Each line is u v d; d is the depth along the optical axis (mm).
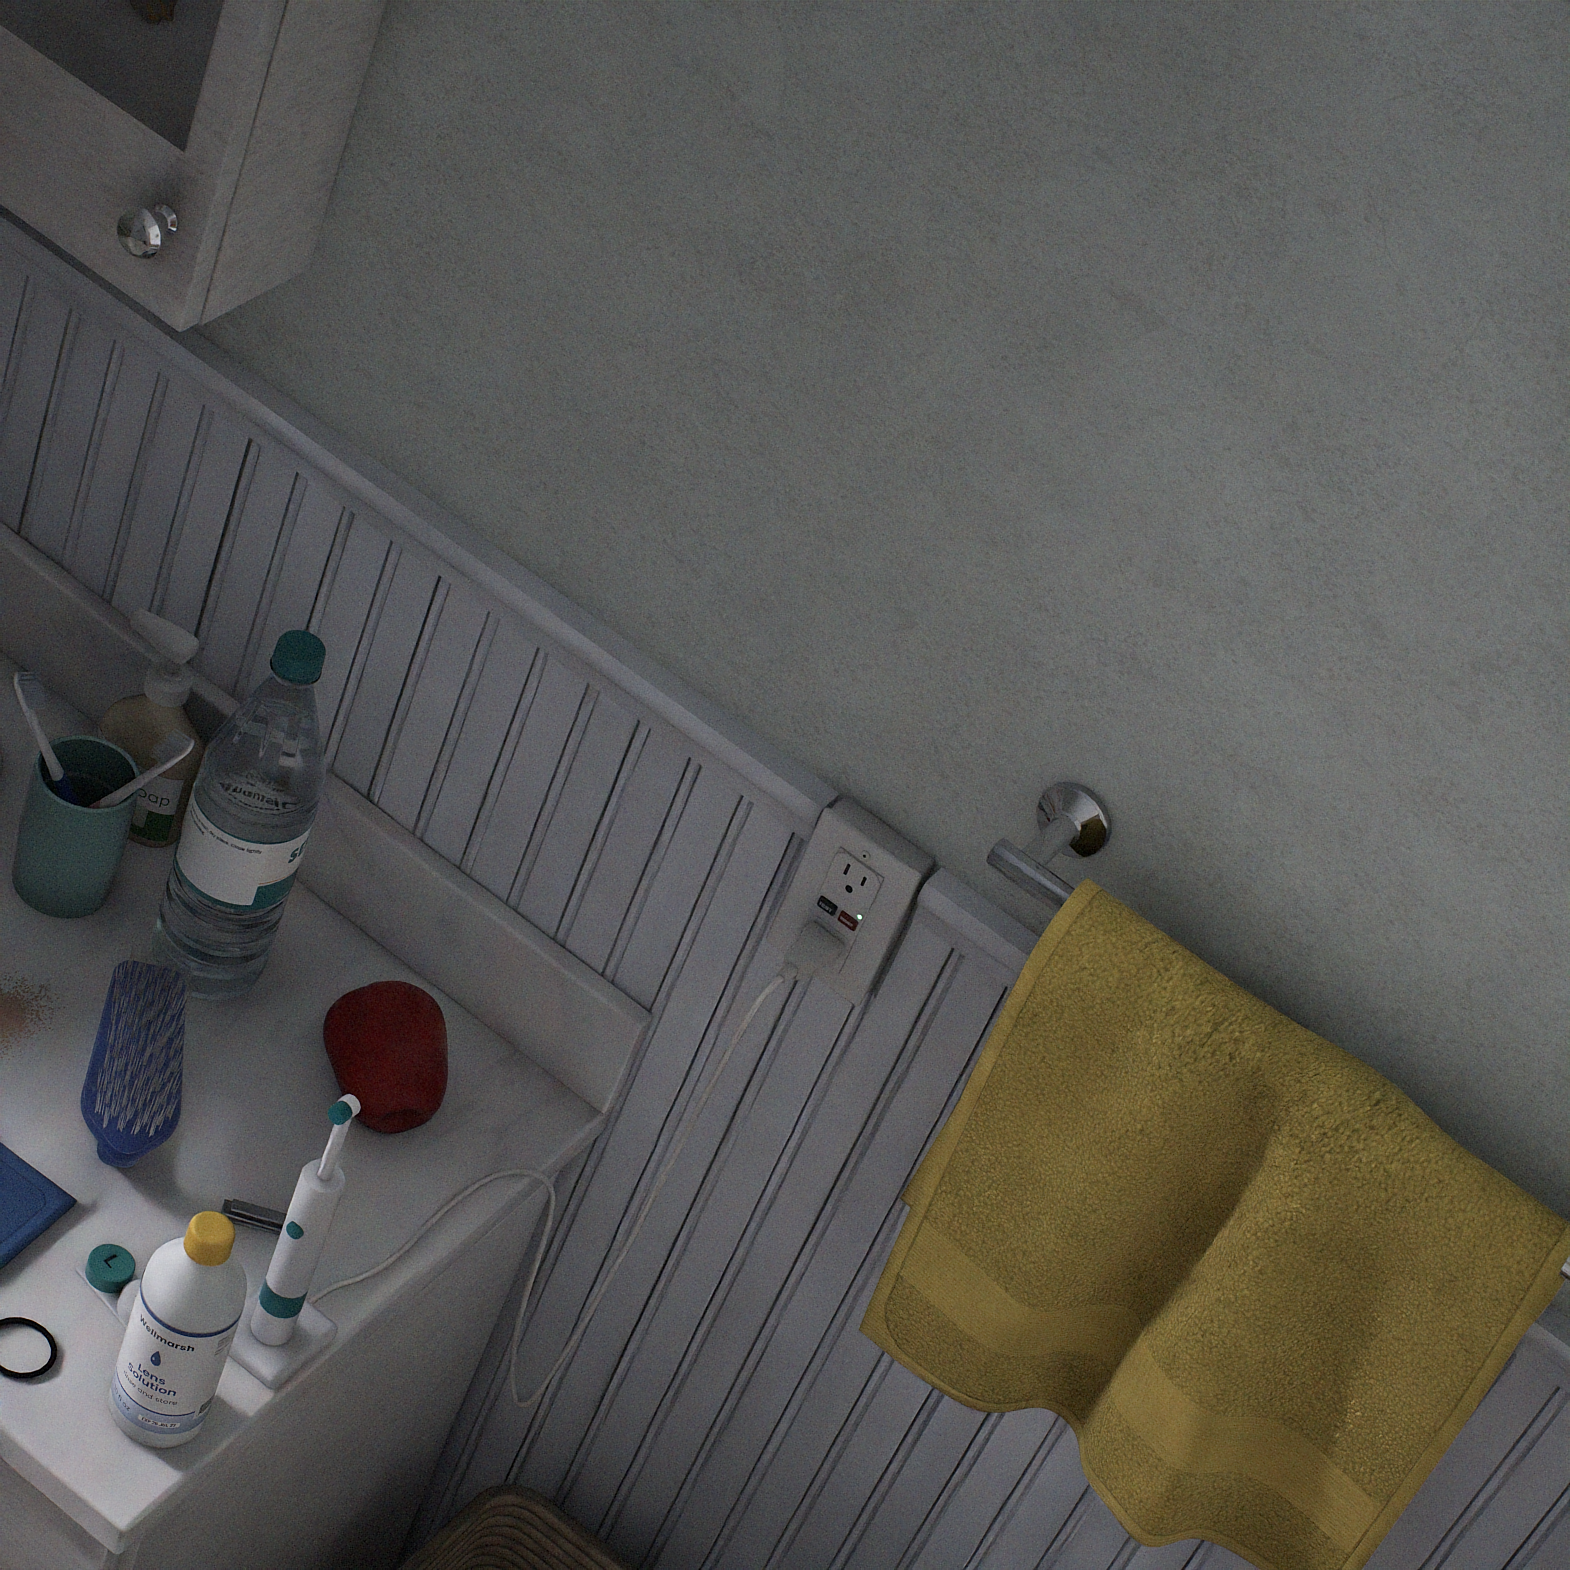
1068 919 2015
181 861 2289
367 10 2089
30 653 2510
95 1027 2304
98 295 2318
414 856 2382
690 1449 2522
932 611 2082
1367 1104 1966
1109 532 1989
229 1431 2109
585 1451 2590
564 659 2247
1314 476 1900
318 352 2261
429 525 2246
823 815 2161
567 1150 2366
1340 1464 2081
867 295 2009
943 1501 2404
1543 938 1947
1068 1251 2101
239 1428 2113
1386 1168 1964
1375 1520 2081
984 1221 2141
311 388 2278
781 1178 2354
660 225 2067
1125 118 1867
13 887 2369
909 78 1929
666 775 2249
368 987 2304
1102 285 1920
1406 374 1842
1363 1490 2077
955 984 2192
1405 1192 1963
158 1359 2025
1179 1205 2079
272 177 2118
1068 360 1954
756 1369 2447
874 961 2191
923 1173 2219
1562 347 1785
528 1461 2631
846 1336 2383
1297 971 2050
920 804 2151
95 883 2346
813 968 2174
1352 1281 2018
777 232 2023
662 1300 2469
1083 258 1919
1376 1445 2056
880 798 2166
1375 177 1801
